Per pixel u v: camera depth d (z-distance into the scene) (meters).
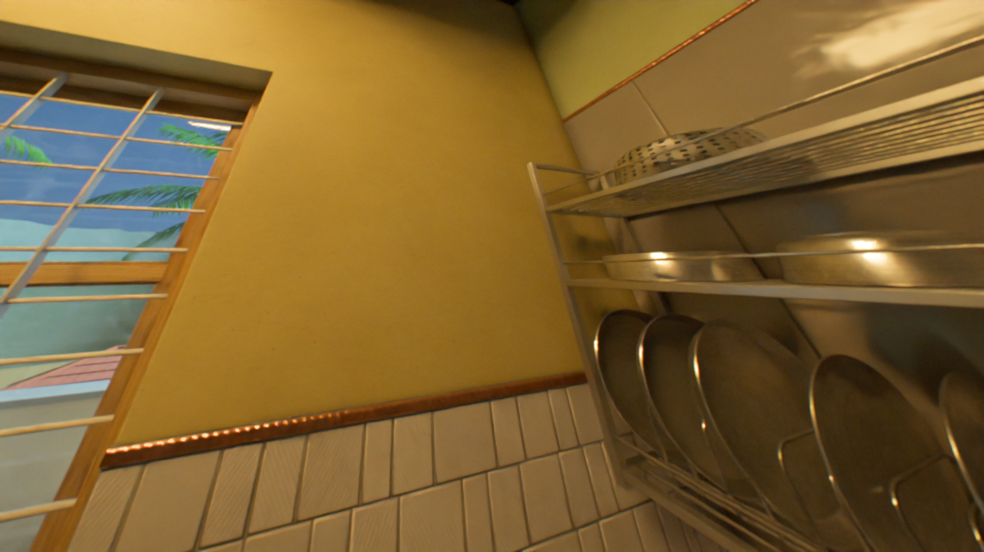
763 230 0.457
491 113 0.828
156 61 0.611
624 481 0.377
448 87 0.829
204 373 0.349
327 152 0.577
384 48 0.832
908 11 0.365
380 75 0.760
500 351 0.475
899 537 0.227
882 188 0.363
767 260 0.448
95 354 0.392
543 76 1.056
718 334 0.399
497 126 0.803
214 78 0.667
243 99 0.687
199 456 0.308
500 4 1.303
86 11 0.575
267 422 0.340
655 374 0.399
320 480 0.327
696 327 0.471
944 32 0.340
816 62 0.431
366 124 0.651
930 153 0.330
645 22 0.713
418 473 0.357
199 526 0.285
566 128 0.904
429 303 0.480
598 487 0.409
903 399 0.310
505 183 0.691
